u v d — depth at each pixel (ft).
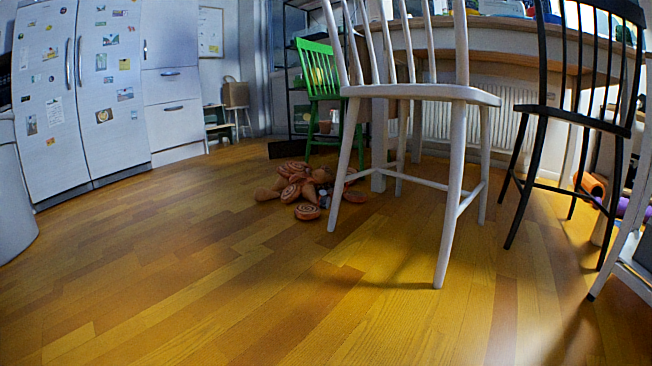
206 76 8.215
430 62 1.305
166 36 4.994
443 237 1.552
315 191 3.291
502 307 1.304
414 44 2.439
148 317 1.333
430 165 4.901
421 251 2.097
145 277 1.752
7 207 1.376
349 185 3.796
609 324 0.702
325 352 1.211
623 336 0.525
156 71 5.150
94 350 0.909
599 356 0.560
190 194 3.776
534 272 1.538
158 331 1.236
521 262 1.705
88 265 1.764
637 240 0.810
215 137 9.320
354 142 7.106
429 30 1.182
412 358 1.107
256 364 1.119
